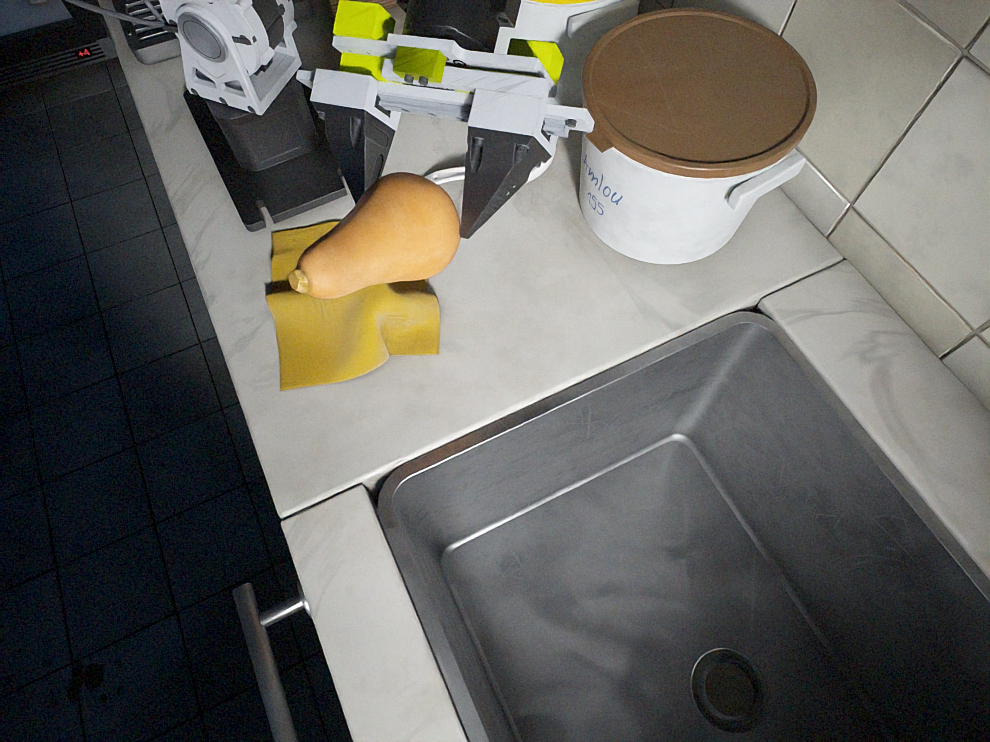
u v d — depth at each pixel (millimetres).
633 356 553
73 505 1369
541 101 347
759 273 586
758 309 585
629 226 555
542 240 605
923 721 584
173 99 692
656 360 549
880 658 604
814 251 597
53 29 1799
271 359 550
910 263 541
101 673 1223
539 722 643
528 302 574
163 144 663
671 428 759
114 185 1770
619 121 488
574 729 641
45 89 1937
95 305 1595
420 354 550
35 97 1921
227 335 561
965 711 529
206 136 653
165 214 1723
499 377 541
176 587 1292
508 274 588
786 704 650
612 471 759
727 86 504
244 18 497
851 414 525
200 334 1555
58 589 1294
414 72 363
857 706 649
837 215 587
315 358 549
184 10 496
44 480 1394
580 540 723
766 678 660
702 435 746
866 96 513
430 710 430
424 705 431
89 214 1724
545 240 605
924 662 550
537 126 352
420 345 553
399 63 366
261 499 1371
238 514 1357
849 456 532
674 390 641
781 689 656
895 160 512
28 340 1551
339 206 625
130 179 1779
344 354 539
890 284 565
